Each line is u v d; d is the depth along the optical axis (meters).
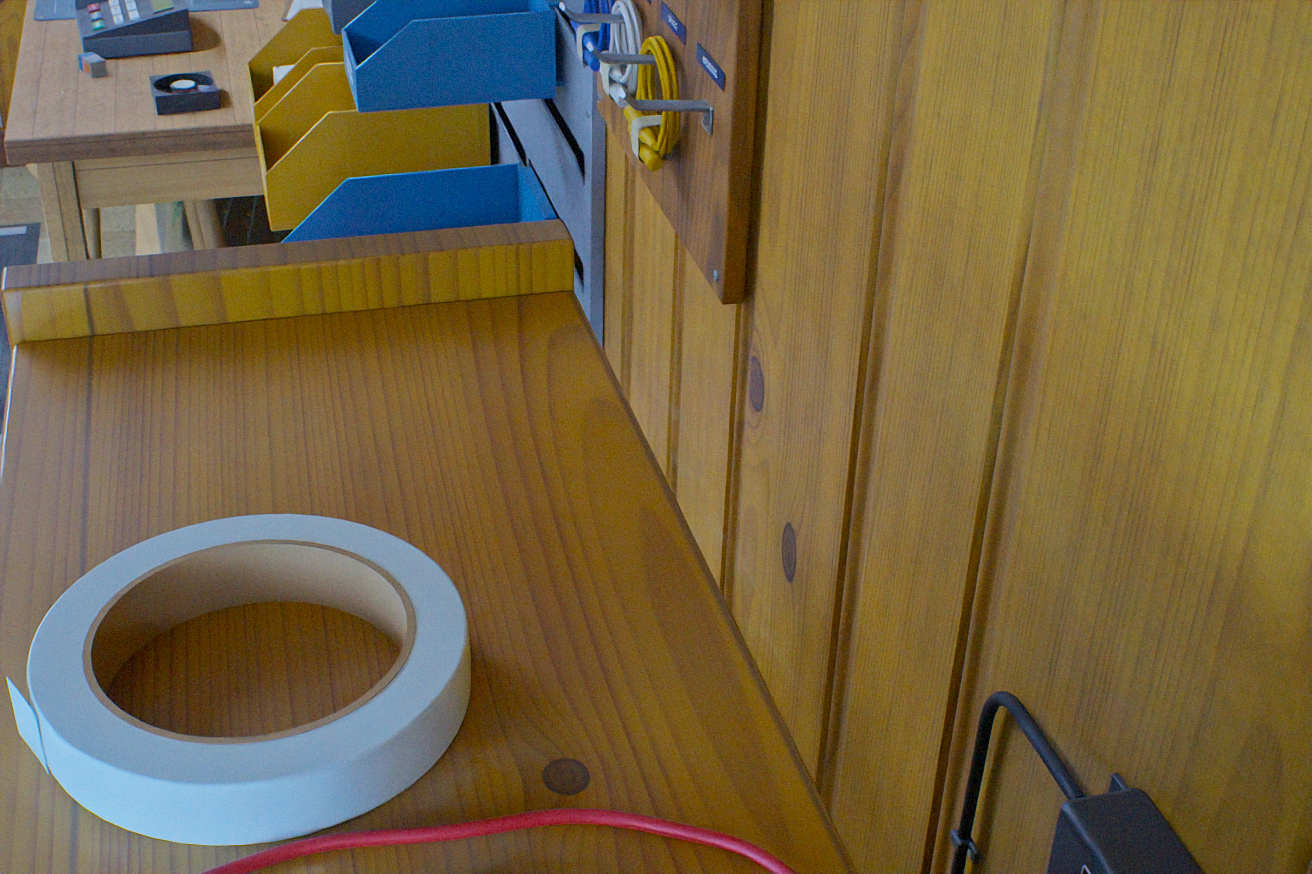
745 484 1.087
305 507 0.504
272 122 1.872
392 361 0.581
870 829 0.926
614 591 0.473
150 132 2.156
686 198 1.087
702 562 0.486
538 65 1.407
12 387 0.559
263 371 0.573
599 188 1.382
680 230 1.110
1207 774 0.579
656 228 1.238
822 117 0.874
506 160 1.769
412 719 0.398
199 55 2.393
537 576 0.478
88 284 0.582
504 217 1.650
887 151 0.802
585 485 0.518
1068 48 0.620
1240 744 0.557
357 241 0.614
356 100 1.393
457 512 0.504
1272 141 0.504
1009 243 0.682
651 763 0.415
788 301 0.962
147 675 0.437
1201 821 0.587
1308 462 0.504
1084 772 0.669
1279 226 0.505
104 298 0.586
